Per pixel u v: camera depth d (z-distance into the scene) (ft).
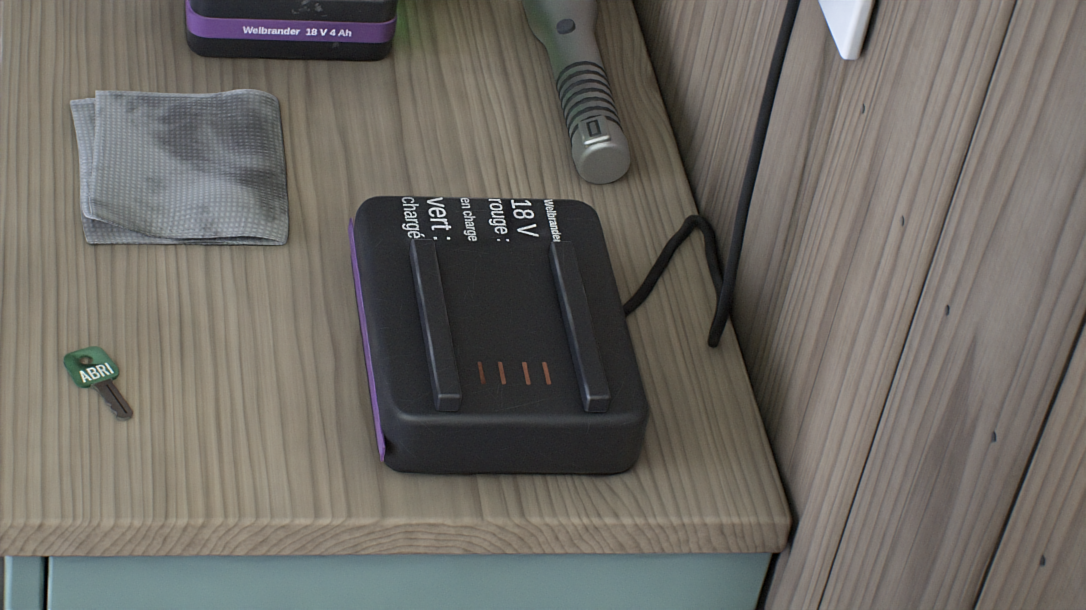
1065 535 2.985
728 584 4.091
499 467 3.921
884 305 3.603
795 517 3.990
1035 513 3.073
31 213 4.314
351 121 4.627
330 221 4.395
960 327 3.320
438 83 4.753
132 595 3.939
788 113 4.071
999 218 3.196
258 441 3.951
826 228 3.866
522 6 4.989
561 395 3.916
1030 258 3.097
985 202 3.243
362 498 3.881
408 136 4.613
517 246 4.187
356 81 4.726
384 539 3.876
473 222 4.222
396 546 3.889
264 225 4.320
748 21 4.297
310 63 4.753
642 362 4.206
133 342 4.093
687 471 4.015
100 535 3.796
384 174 4.517
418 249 4.093
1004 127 3.185
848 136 3.772
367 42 4.736
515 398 3.898
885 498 3.590
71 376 4.011
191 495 3.842
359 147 4.569
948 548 3.347
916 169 3.486
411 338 3.977
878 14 3.651
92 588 3.918
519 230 4.218
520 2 4.999
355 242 4.221
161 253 4.274
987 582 3.219
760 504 3.977
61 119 4.527
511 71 4.812
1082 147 2.952
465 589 4.023
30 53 4.670
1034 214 3.087
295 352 4.121
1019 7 3.145
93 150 4.442
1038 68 3.083
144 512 3.803
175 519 3.801
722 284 4.361
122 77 4.647
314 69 4.739
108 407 3.969
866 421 3.670
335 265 4.304
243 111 4.561
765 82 4.199
